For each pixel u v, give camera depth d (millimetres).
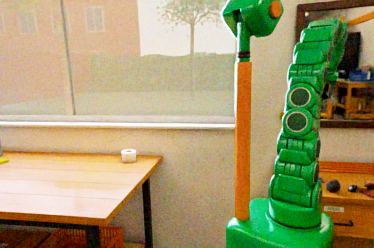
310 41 1030
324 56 980
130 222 2078
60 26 1946
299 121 967
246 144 988
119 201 1275
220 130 1813
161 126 1855
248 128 980
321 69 955
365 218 1272
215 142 1834
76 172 1650
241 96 957
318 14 1569
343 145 1684
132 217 2067
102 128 1977
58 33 1958
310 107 960
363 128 1646
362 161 1681
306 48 1010
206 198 1923
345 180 1434
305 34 1053
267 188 1825
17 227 2290
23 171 1701
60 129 2044
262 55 1676
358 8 1529
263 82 1704
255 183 1834
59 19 1937
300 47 1023
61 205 1260
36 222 1278
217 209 1922
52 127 2054
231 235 1017
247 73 942
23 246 2015
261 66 1689
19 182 1538
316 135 973
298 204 990
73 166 1753
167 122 1926
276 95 1703
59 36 1961
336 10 1549
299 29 1590
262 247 952
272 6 879
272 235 954
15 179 1586
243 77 943
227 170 1855
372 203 1238
